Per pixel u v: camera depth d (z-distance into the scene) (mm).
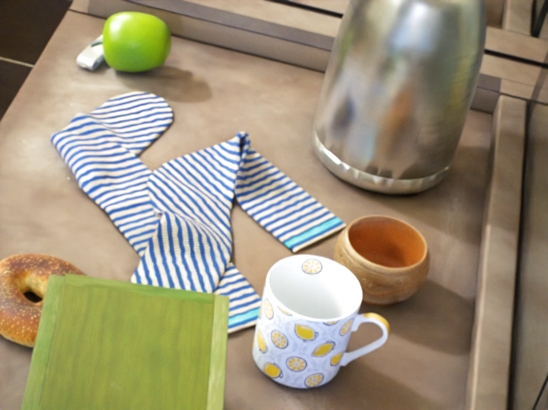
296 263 1186
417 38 1295
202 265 1269
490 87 1549
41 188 1325
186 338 1049
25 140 1378
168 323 1058
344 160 1391
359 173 1389
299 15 1598
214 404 1002
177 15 1559
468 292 1316
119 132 1407
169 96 1480
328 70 1386
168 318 1062
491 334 1230
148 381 1008
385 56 1310
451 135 1380
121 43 1456
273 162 1421
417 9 1287
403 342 1247
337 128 1381
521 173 1432
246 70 1544
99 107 1436
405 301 1290
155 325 1054
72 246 1269
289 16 1592
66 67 1488
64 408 974
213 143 1428
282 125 1475
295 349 1146
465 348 1255
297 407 1162
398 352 1235
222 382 1020
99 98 1455
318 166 1429
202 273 1260
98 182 1328
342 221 1366
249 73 1541
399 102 1329
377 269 1236
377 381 1203
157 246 1270
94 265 1254
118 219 1303
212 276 1259
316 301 1214
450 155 1408
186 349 1040
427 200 1417
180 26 1567
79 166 1335
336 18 1607
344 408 1171
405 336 1253
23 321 1147
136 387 1002
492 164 1440
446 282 1322
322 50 1554
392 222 1298
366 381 1200
